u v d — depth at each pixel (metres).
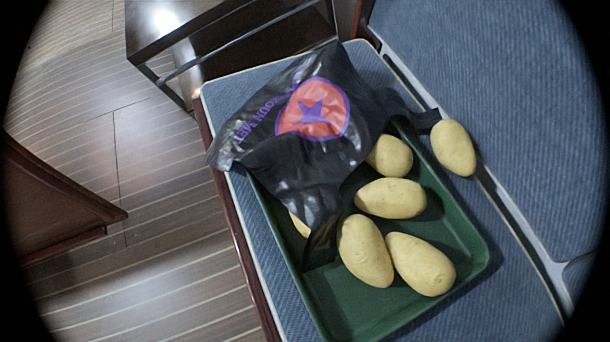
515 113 0.377
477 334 0.351
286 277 0.391
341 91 0.426
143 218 0.895
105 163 0.995
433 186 0.433
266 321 0.427
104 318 0.740
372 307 0.370
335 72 0.446
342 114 0.428
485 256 0.369
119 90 1.175
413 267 0.339
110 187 0.948
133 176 0.970
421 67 0.525
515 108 0.374
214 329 0.743
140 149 1.025
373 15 0.604
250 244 0.417
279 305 0.375
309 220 0.344
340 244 0.366
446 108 0.500
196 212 0.909
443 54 0.467
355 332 0.354
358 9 0.593
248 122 0.470
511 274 0.389
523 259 0.400
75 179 0.961
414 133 0.513
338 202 0.365
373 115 0.427
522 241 0.493
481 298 0.374
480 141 0.451
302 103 0.458
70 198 0.526
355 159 0.414
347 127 0.425
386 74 0.587
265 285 0.389
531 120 0.356
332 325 0.359
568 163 0.320
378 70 0.592
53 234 0.651
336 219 0.363
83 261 0.819
